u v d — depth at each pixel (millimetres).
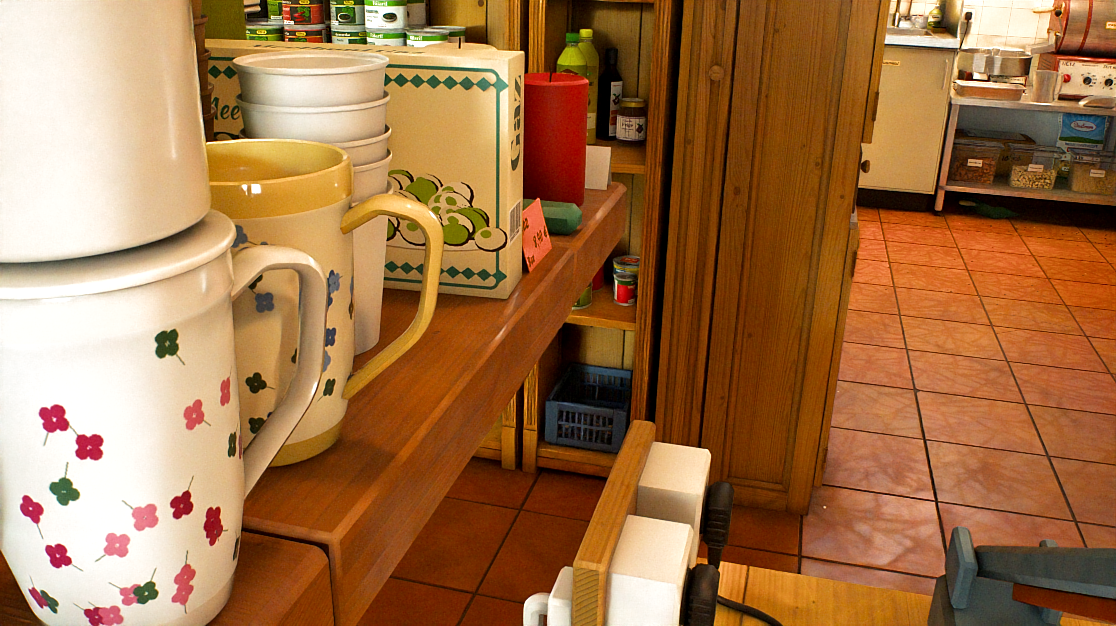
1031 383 3045
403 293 572
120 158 227
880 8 1880
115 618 268
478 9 2378
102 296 231
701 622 599
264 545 334
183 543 268
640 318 2243
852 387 2990
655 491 678
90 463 245
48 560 256
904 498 2393
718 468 2330
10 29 205
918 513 2330
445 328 523
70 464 244
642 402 2318
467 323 530
